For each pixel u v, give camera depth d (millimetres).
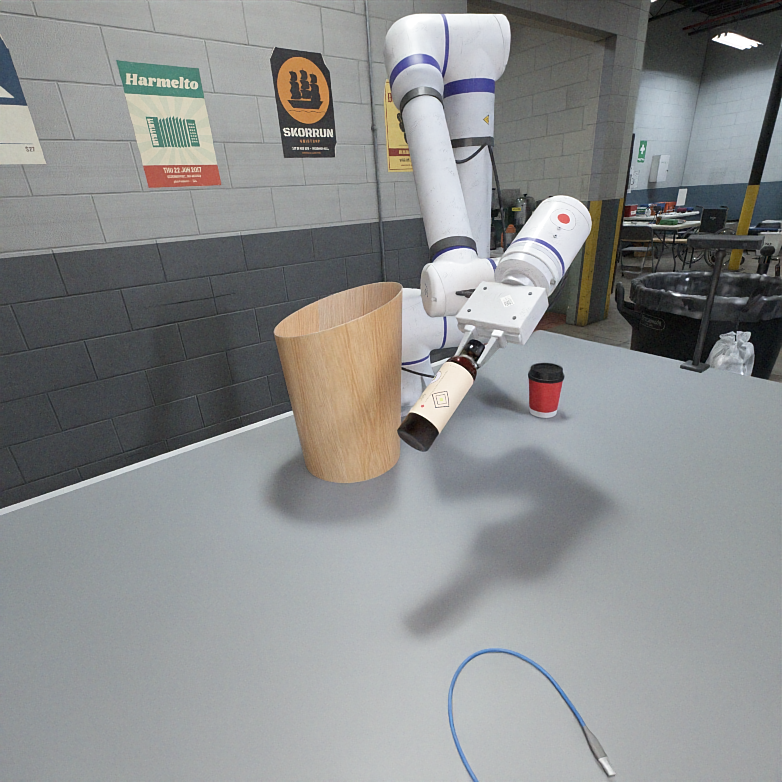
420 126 867
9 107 1670
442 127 870
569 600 615
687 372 1316
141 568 717
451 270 783
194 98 2004
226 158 2152
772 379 3099
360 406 825
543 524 757
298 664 552
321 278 2637
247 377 2543
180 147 2027
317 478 921
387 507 822
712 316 1658
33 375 1952
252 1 2028
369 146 2572
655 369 1351
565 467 906
